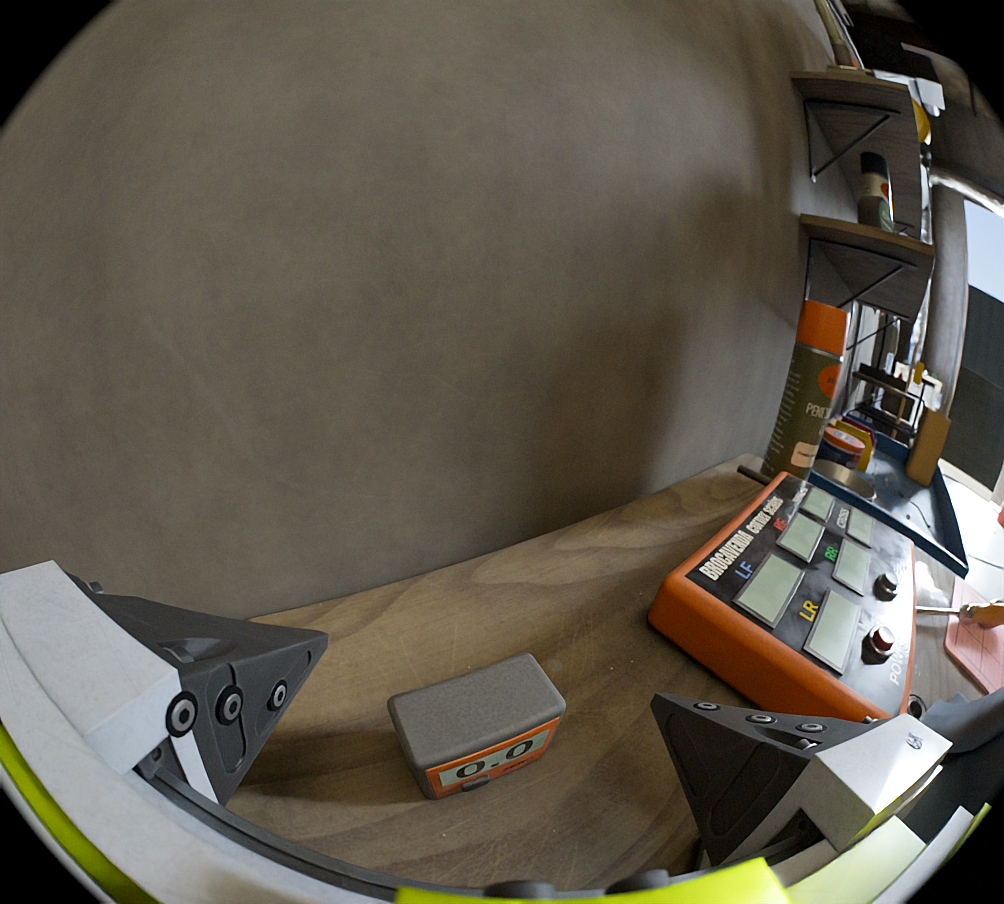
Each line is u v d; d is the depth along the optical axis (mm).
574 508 327
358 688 159
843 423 709
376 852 83
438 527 255
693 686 166
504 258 199
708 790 53
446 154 155
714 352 356
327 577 223
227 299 133
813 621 145
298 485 190
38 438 85
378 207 152
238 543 181
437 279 186
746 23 170
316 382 175
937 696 90
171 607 55
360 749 129
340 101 114
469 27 114
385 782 116
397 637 194
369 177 143
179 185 93
